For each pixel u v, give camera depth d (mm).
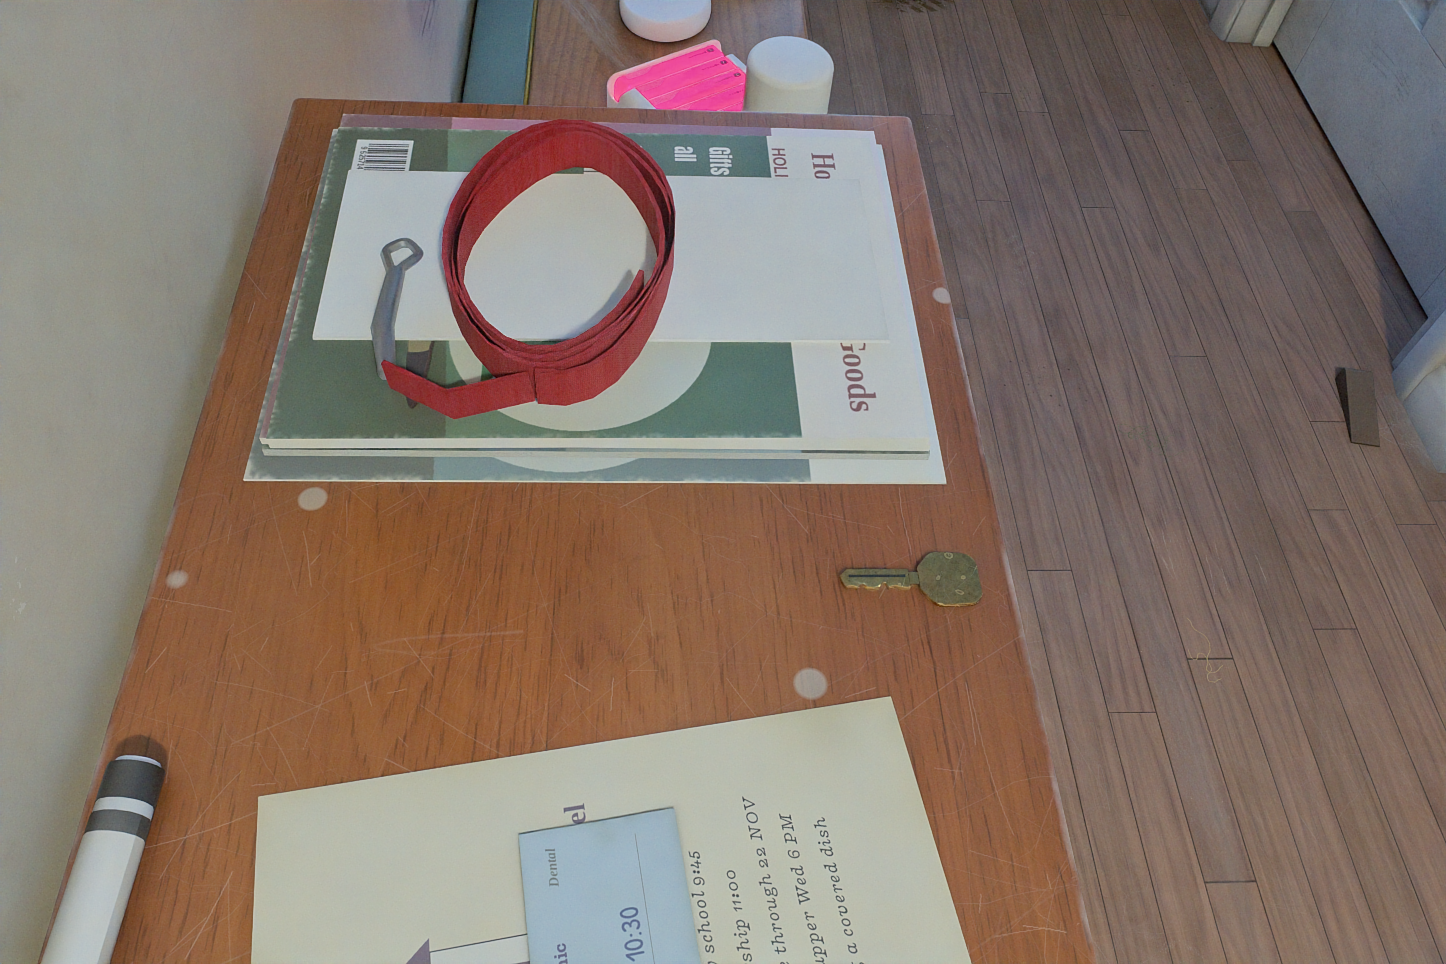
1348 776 1253
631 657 401
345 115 551
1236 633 1352
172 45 462
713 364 464
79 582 387
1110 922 1142
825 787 377
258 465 437
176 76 466
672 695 393
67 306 378
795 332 476
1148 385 1580
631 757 378
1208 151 1905
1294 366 1621
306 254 506
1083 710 1279
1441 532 1463
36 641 359
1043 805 379
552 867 354
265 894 345
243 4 544
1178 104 1979
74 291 383
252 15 557
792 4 1259
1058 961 350
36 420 359
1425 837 1218
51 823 369
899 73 1977
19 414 349
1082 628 1342
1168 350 1623
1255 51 2093
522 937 343
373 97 812
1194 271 1726
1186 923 1147
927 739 390
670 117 583
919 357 494
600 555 425
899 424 452
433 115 571
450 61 1142
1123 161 1873
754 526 437
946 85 1965
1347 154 1875
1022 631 419
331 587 409
